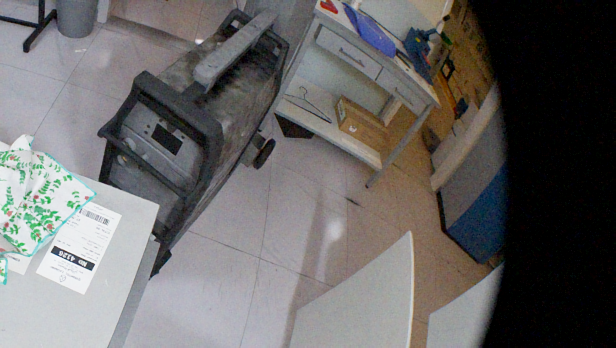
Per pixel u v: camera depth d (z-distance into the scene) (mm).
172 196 1148
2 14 2466
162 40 2374
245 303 1494
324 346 1013
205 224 1692
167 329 1442
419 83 1110
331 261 1591
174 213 1191
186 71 1060
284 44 1076
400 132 2187
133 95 983
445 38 1714
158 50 2319
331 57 1802
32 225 616
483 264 1454
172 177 1095
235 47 968
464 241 1471
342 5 1266
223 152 1004
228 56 941
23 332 551
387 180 1895
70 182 686
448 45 1889
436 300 1385
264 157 1728
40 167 673
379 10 1324
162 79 1033
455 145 1615
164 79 1034
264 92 1091
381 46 1116
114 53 2273
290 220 1713
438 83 3006
